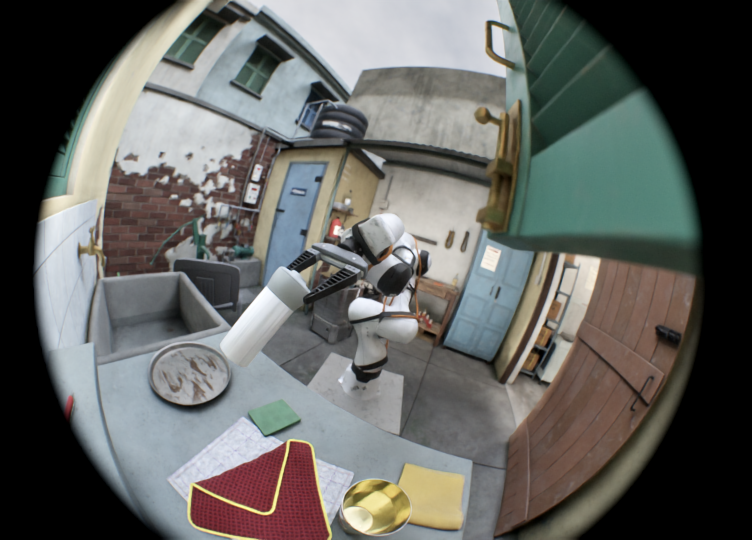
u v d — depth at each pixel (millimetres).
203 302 669
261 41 2290
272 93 3779
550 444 532
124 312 486
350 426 396
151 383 226
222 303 1119
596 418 327
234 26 1283
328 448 318
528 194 81
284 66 3465
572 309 2109
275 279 281
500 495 545
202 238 1895
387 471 286
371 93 3368
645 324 246
